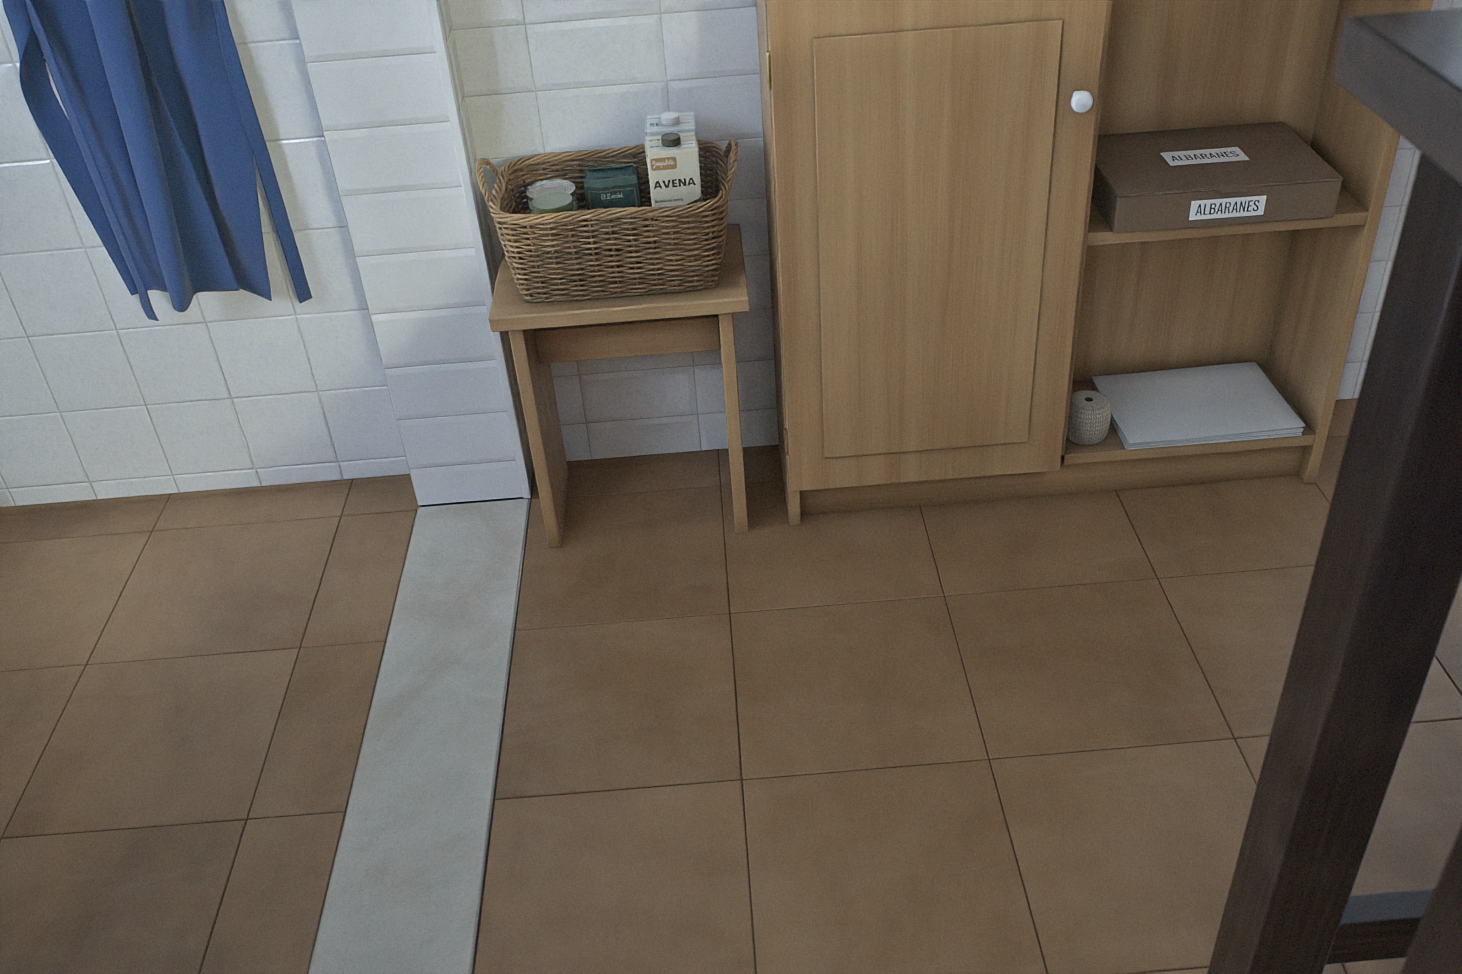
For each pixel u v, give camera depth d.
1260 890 1.210
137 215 2.043
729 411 2.059
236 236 2.062
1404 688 1.029
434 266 2.050
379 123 1.912
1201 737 1.783
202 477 2.381
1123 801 1.703
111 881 1.696
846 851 1.667
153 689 1.983
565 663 1.976
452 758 1.834
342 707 1.928
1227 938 1.306
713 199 1.857
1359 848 1.147
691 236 1.873
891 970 1.526
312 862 1.702
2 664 2.049
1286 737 1.125
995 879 1.619
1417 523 0.930
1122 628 1.964
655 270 1.912
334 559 2.214
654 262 1.898
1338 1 1.962
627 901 1.625
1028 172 1.835
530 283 1.923
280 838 1.737
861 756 1.793
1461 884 0.677
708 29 1.956
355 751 1.856
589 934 1.590
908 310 1.954
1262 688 1.848
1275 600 1.993
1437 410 0.872
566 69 1.980
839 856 1.661
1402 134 0.776
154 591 2.173
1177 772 1.736
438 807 1.764
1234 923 1.283
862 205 1.851
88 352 2.218
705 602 2.069
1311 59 2.012
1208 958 1.512
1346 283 2.014
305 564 2.207
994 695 1.869
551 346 2.088
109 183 2.038
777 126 1.780
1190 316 2.271
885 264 1.907
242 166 1.986
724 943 1.569
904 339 1.983
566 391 2.315
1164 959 1.515
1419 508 0.921
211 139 1.953
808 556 2.145
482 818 1.745
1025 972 1.513
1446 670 1.854
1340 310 2.040
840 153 1.804
